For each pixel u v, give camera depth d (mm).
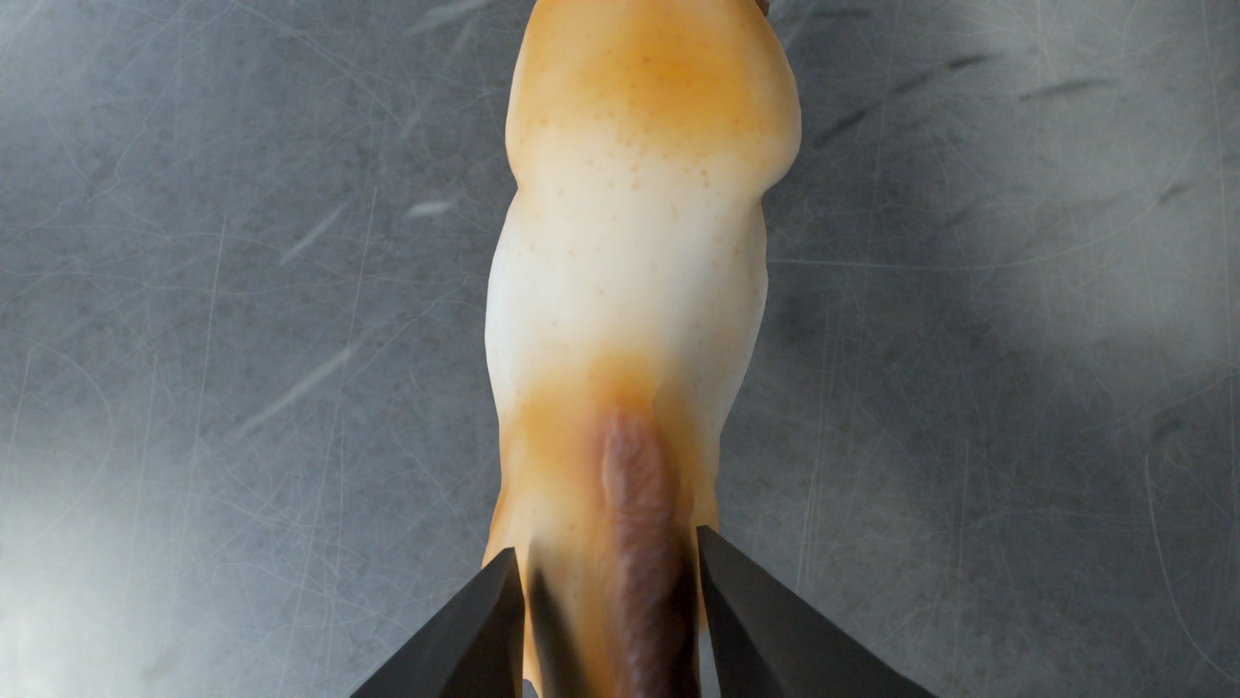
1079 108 245
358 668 214
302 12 239
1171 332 236
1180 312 237
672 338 108
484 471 222
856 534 224
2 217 227
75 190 229
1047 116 244
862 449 228
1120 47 248
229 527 218
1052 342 234
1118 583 225
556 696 89
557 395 107
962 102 243
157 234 228
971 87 244
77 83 233
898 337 232
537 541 100
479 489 222
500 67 239
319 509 219
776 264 234
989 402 231
